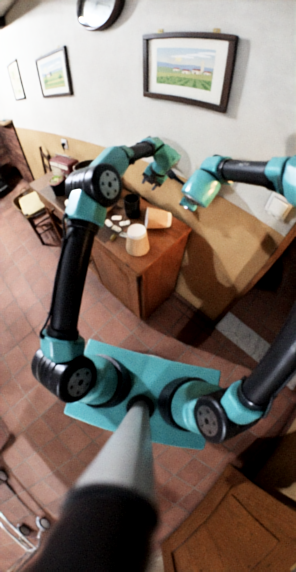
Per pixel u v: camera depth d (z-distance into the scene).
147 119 0.678
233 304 1.127
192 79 0.424
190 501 0.800
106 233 0.926
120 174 0.456
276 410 1.130
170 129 0.651
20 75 0.866
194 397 0.455
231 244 0.858
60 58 0.588
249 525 0.343
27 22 0.369
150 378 0.598
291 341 0.242
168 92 0.515
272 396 0.271
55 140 1.298
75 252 0.404
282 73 0.249
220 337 1.470
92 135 0.980
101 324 1.533
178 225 0.953
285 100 0.308
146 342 1.461
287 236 0.605
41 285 1.713
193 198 0.466
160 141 0.604
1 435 1.000
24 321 1.527
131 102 0.650
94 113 0.829
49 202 1.088
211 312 1.402
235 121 0.465
